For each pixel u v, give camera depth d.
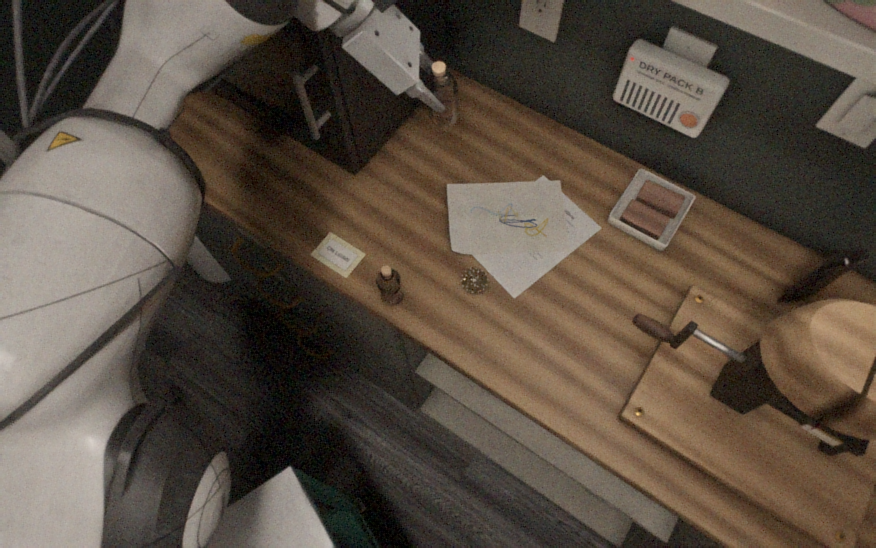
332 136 0.995
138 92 0.478
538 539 1.632
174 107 0.508
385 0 0.583
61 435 0.320
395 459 1.729
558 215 1.042
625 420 0.875
